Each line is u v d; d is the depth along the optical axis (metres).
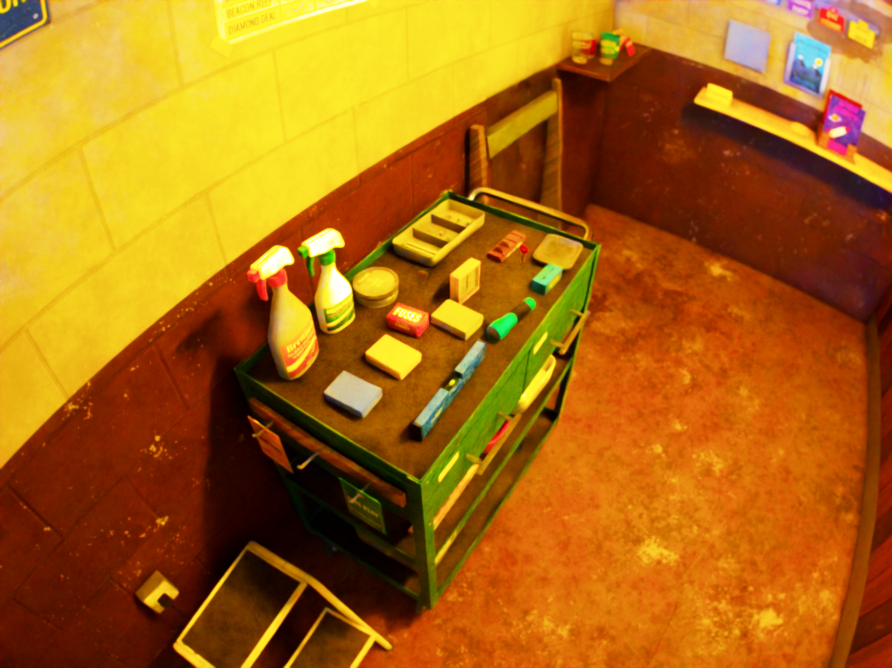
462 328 1.109
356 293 1.176
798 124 2.020
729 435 1.950
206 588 1.295
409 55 1.184
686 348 2.288
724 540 1.634
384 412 0.990
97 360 0.790
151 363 0.908
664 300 2.513
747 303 2.510
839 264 2.344
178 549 1.143
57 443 0.751
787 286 2.622
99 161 0.654
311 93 0.985
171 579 1.147
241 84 0.829
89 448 0.824
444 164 1.543
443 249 1.281
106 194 0.692
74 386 0.758
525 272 1.271
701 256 2.780
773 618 1.392
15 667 0.686
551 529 1.714
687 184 2.676
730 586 1.506
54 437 0.742
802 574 1.490
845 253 2.284
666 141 2.593
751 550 1.592
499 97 1.653
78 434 0.792
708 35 2.074
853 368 2.181
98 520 0.884
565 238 1.338
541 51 1.770
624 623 1.460
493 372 1.057
